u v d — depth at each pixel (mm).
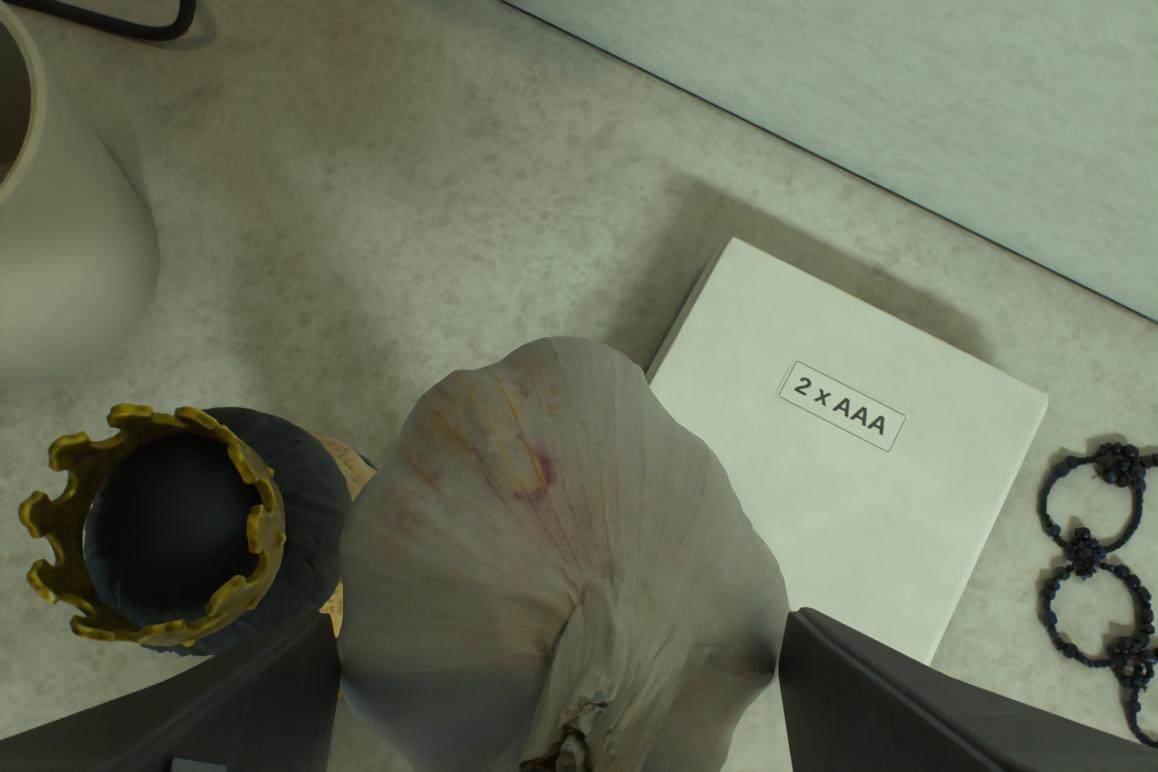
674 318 337
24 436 322
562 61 356
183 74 350
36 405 324
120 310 318
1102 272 339
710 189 347
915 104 313
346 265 337
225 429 171
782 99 340
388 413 327
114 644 310
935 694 101
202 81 350
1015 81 286
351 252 339
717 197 347
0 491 318
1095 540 321
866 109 325
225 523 172
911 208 348
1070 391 336
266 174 343
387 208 342
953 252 345
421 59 354
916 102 312
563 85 354
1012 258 346
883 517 294
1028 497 328
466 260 339
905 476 297
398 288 336
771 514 293
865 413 300
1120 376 338
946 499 296
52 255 275
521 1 361
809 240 345
